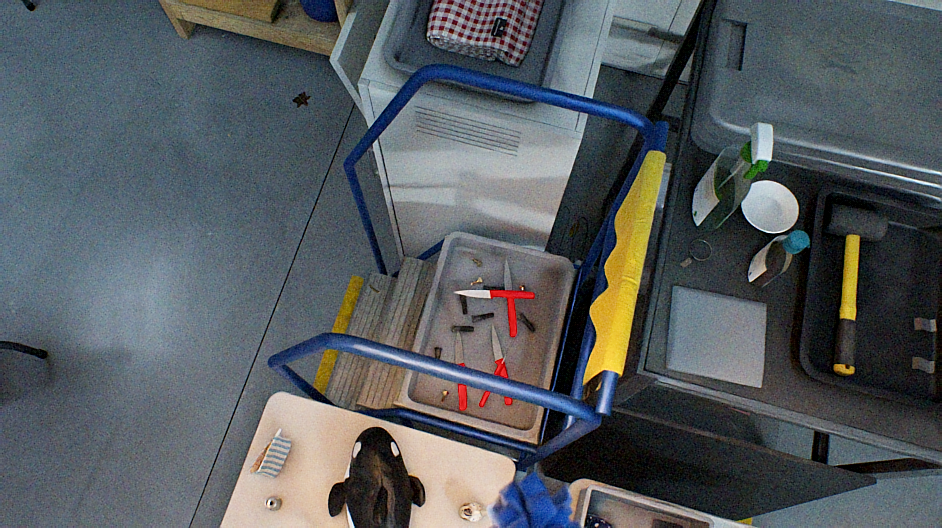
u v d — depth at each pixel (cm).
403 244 216.8
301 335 242.6
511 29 134.5
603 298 106.6
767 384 120.2
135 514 221.7
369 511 145.3
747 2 136.4
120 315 244.0
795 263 128.0
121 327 242.5
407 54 137.7
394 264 252.2
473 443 230.9
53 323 242.6
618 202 134.7
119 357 238.9
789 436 233.4
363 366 214.2
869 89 129.9
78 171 262.9
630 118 108.2
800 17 135.4
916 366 120.4
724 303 124.6
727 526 153.9
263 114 272.7
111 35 284.3
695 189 130.7
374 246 201.1
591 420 94.9
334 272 250.7
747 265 127.7
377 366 189.1
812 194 132.9
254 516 153.0
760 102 128.9
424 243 210.6
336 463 157.2
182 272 249.8
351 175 157.9
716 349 121.7
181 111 272.6
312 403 161.7
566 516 46.7
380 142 156.2
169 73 278.5
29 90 274.7
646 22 253.4
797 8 136.4
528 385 93.4
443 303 169.0
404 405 161.0
